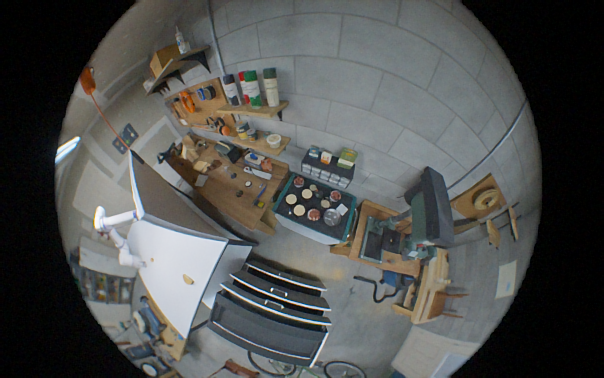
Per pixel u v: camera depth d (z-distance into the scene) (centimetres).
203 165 118.3
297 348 44.7
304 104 57.5
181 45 23.0
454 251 78.7
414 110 32.9
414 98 29.2
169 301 40.7
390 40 16.6
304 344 47.4
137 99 63.5
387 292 111.5
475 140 17.2
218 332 41.4
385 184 77.6
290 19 21.3
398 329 67.0
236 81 56.3
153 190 46.9
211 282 105.7
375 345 59.6
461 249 66.2
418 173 54.8
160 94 86.6
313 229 88.9
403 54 18.4
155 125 127.2
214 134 125.6
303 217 94.8
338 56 31.3
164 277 52.9
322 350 69.5
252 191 104.7
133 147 93.9
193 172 118.0
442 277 63.8
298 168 112.2
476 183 26.3
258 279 99.3
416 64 18.3
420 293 67.4
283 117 70.5
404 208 86.7
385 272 122.3
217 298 60.5
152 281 44.9
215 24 20.8
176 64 31.9
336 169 73.8
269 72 39.4
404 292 104.6
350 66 32.9
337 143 70.3
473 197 30.6
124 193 88.1
